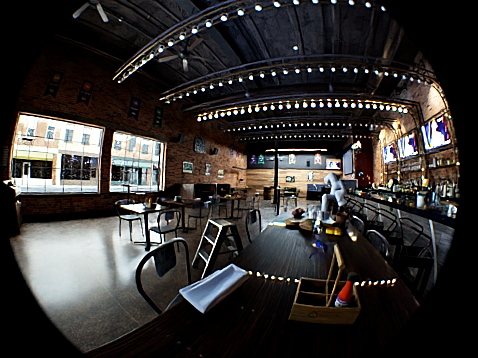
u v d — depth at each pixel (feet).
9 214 3.050
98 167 14.294
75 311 2.146
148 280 5.386
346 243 2.873
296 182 46.046
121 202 10.031
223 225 6.363
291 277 1.925
